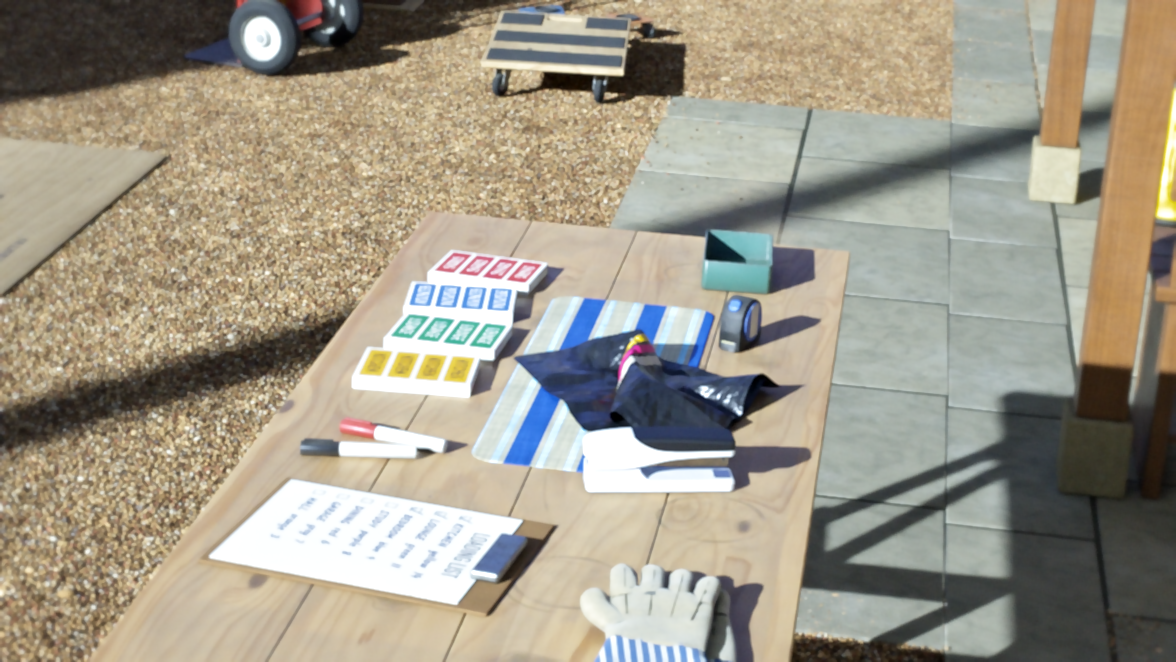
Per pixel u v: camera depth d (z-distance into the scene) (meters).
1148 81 4.203
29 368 4.860
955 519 4.356
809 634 3.889
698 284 3.259
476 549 2.398
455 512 2.482
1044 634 3.925
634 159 6.595
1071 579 4.134
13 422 4.575
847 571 4.120
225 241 5.707
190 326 5.136
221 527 2.431
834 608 3.980
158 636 2.197
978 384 5.037
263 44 7.240
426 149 6.589
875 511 4.373
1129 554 4.247
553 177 6.406
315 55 7.590
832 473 4.534
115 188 6.034
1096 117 7.336
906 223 6.140
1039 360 5.198
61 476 4.338
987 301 5.568
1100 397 4.427
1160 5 4.152
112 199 5.964
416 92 7.205
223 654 2.170
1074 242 6.061
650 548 2.436
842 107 7.302
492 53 7.183
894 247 5.937
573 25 7.635
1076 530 4.336
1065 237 6.099
